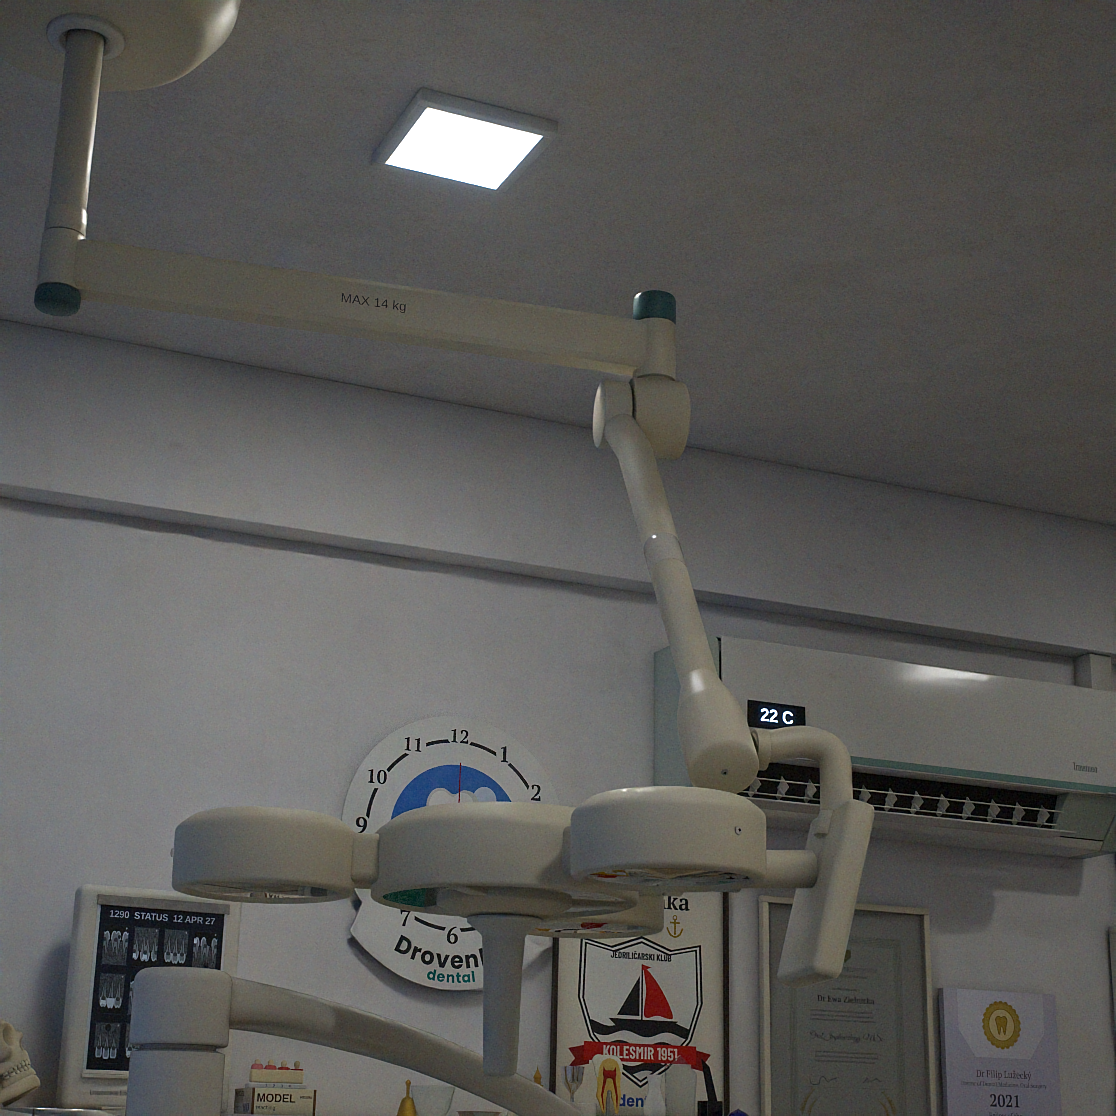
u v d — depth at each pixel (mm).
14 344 3649
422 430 3967
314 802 3737
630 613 4150
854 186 3096
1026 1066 4228
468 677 3947
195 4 2435
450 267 3405
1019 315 3553
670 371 2560
